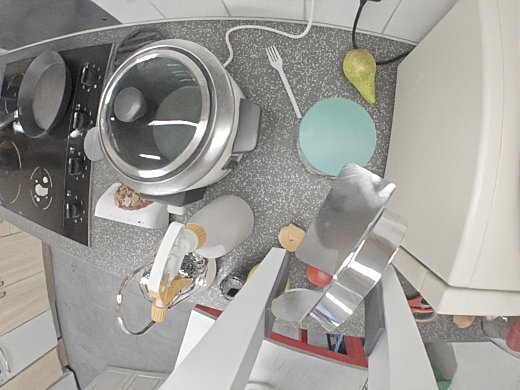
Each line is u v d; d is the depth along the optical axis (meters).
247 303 0.076
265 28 0.421
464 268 0.165
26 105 0.523
